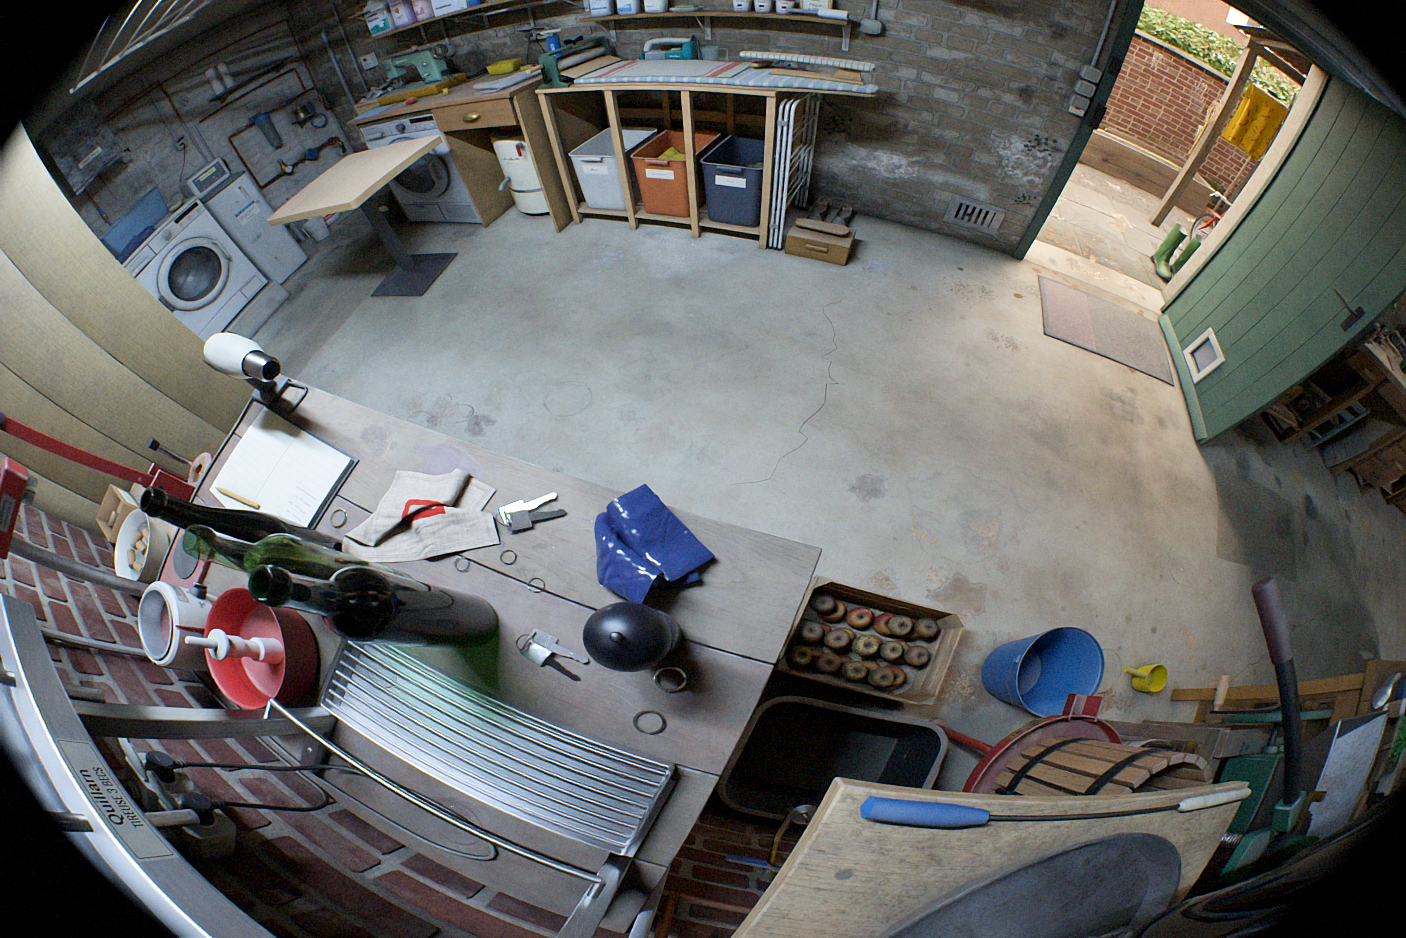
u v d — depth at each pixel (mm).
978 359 1702
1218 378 1404
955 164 1680
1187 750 797
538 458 1524
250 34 841
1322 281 726
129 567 485
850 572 1335
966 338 1752
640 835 357
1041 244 2111
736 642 473
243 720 261
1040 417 1576
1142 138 2622
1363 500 1274
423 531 514
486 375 1693
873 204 2074
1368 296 509
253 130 1493
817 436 1548
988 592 1285
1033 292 1906
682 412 1597
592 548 524
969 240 2066
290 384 656
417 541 520
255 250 1818
